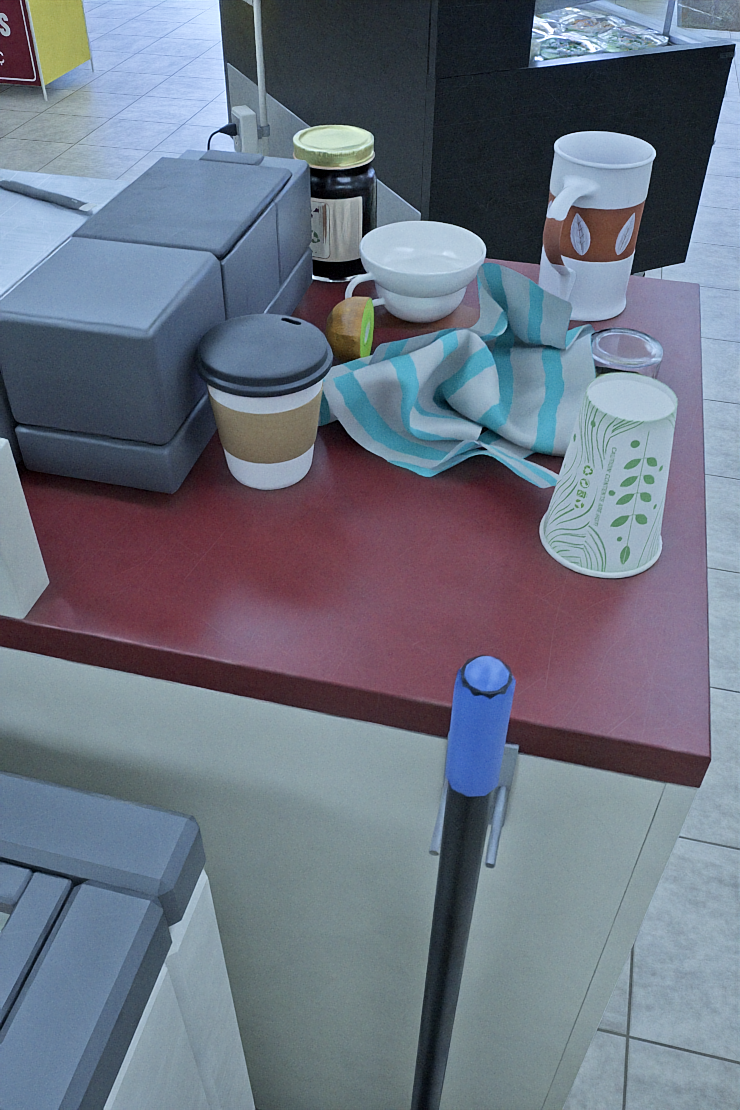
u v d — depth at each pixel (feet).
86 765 2.180
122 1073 1.467
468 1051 2.698
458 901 1.656
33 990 1.405
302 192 2.622
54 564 2.005
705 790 4.933
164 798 2.190
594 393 1.876
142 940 1.476
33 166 11.487
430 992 1.931
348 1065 2.990
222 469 2.256
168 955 1.625
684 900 4.475
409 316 2.743
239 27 10.009
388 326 2.772
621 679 1.781
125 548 2.044
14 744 2.199
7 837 1.596
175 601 1.926
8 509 1.758
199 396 2.143
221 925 2.551
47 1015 1.379
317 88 8.627
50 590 1.946
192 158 2.643
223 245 2.147
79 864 1.567
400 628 1.875
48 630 1.879
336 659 1.813
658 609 1.919
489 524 2.113
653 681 1.778
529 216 7.797
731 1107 3.801
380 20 7.211
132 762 2.122
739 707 5.344
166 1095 1.709
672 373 2.596
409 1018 2.648
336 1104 3.254
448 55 6.672
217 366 1.971
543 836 1.923
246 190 2.384
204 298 2.073
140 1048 1.523
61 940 1.464
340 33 7.890
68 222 2.314
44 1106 1.287
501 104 7.066
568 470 1.931
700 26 16.879
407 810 1.980
